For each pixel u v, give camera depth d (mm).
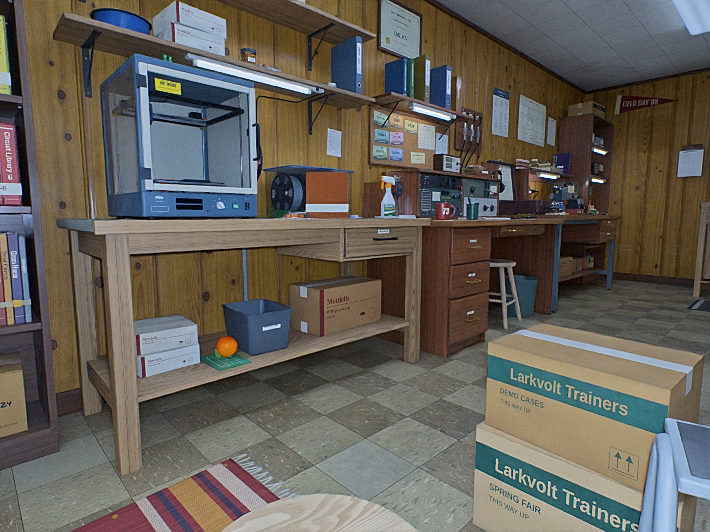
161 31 1631
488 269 2454
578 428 849
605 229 3961
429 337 2319
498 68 3657
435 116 2781
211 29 1645
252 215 1522
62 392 1596
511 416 964
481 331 2459
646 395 754
